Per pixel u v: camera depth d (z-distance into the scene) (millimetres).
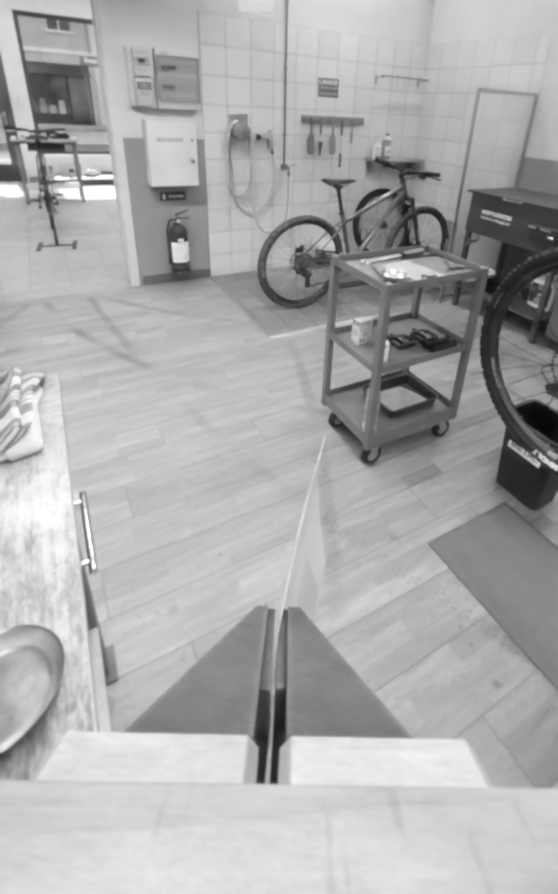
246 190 3890
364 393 2179
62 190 7395
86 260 4316
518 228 3109
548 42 3297
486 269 1824
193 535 1637
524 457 1780
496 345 1542
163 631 1335
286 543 1626
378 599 1455
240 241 4095
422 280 1672
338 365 2780
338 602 1440
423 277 1750
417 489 1892
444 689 1235
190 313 3355
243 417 2271
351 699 77
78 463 1930
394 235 3700
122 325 3122
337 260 1854
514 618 1416
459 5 3909
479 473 1995
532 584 1523
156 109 3365
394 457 2061
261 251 3188
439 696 1220
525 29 3438
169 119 3433
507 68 3611
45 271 3994
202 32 3311
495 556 1614
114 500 1762
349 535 1670
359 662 1286
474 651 1327
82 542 1589
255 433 2164
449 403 2154
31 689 423
